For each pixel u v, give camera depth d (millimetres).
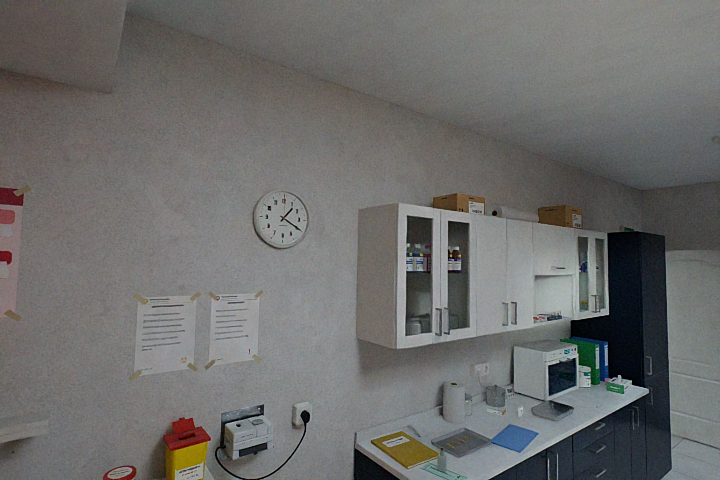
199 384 1566
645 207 4645
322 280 1934
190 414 1542
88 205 1367
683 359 4162
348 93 2077
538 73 1879
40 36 1054
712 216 4145
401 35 1586
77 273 1340
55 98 1322
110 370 1387
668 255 4310
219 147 1652
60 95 1331
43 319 1281
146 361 1456
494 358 2774
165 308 1501
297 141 1879
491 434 2117
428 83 2005
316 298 1910
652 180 4152
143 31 1493
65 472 1300
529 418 2347
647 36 1561
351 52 1722
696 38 1568
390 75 1927
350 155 2069
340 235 2010
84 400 1339
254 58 1762
